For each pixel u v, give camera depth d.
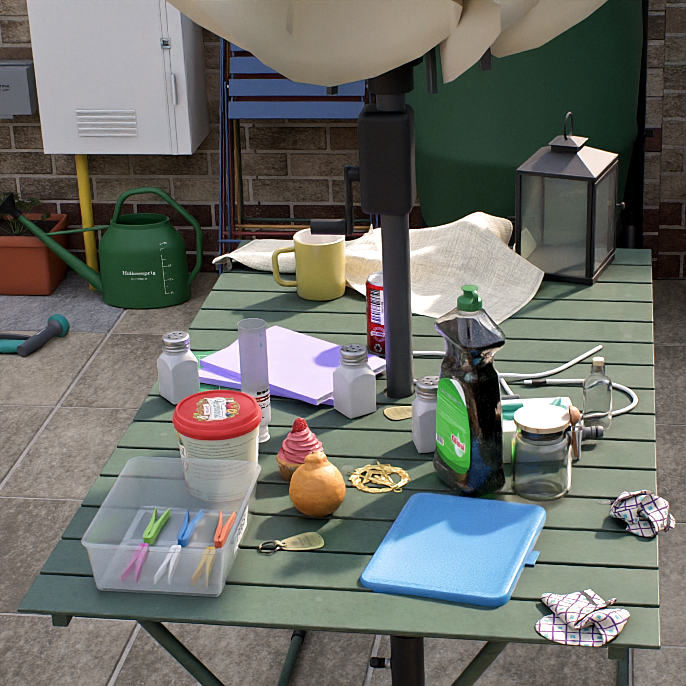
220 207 4.638
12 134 5.035
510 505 2.146
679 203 4.799
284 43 2.116
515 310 2.755
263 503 2.193
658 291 4.809
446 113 4.157
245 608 1.964
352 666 3.172
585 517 2.132
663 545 3.527
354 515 2.156
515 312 2.749
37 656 3.248
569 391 2.471
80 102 4.715
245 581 2.019
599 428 2.306
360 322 2.734
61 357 4.558
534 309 2.760
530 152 4.119
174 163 4.987
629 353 2.588
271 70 4.560
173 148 4.727
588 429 2.307
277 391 2.472
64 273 5.088
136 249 4.780
